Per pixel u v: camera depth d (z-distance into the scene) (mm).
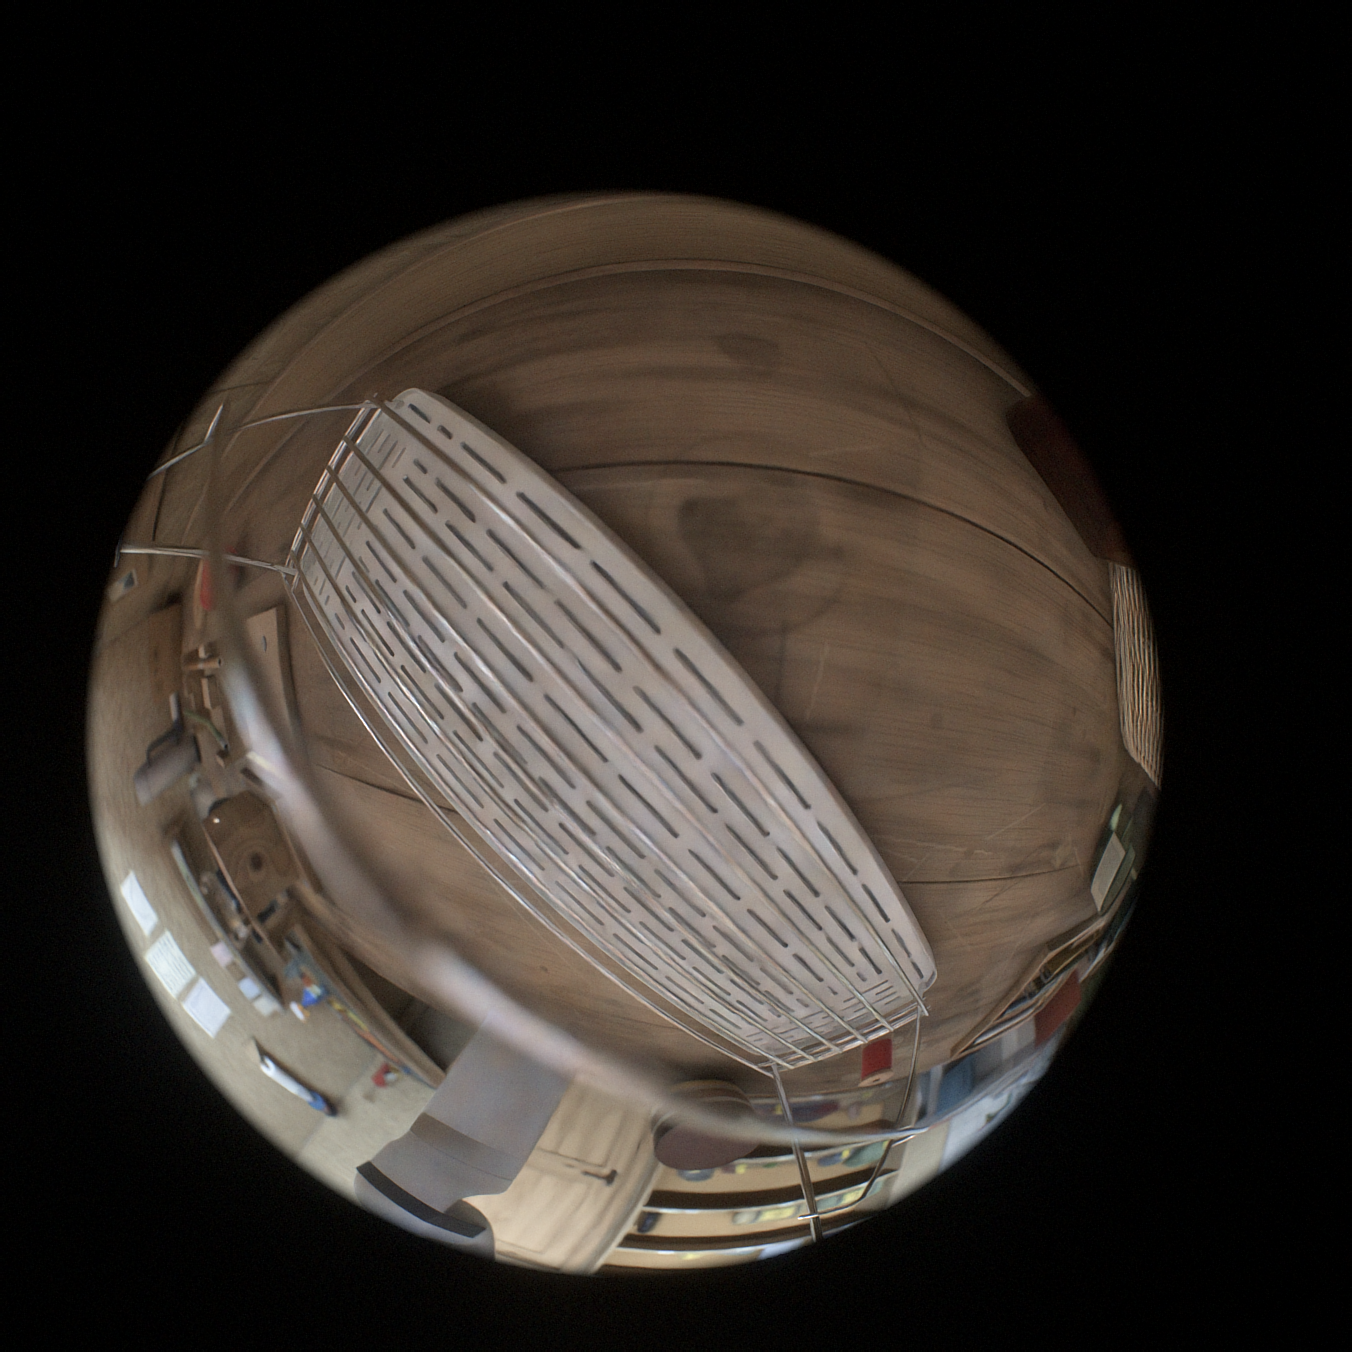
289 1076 557
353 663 135
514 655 141
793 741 122
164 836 429
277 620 192
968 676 108
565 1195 727
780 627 127
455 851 214
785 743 124
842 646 122
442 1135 134
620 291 83
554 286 85
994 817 118
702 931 161
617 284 81
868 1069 156
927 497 91
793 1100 1047
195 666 223
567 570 100
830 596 118
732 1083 238
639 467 120
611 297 86
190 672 269
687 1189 747
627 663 130
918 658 114
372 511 136
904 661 116
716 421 106
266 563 118
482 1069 210
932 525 94
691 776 137
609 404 112
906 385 70
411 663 156
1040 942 116
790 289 60
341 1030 1167
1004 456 60
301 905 409
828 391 87
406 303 64
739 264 57
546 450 125
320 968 750
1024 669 95
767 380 93
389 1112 968
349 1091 972
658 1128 185
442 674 124
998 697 104
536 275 76
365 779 220
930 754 123
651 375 103
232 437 89
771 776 129
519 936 226
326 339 55
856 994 123
